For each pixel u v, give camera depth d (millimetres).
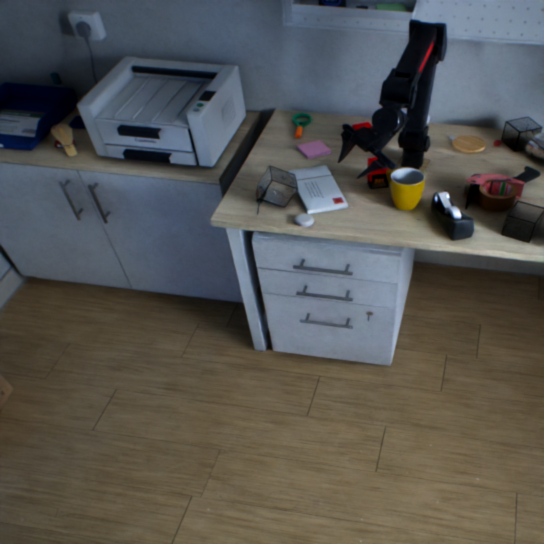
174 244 2167
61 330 2366
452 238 1639
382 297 1901
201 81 1968
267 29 1901
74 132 2047
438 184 1815
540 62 1848
